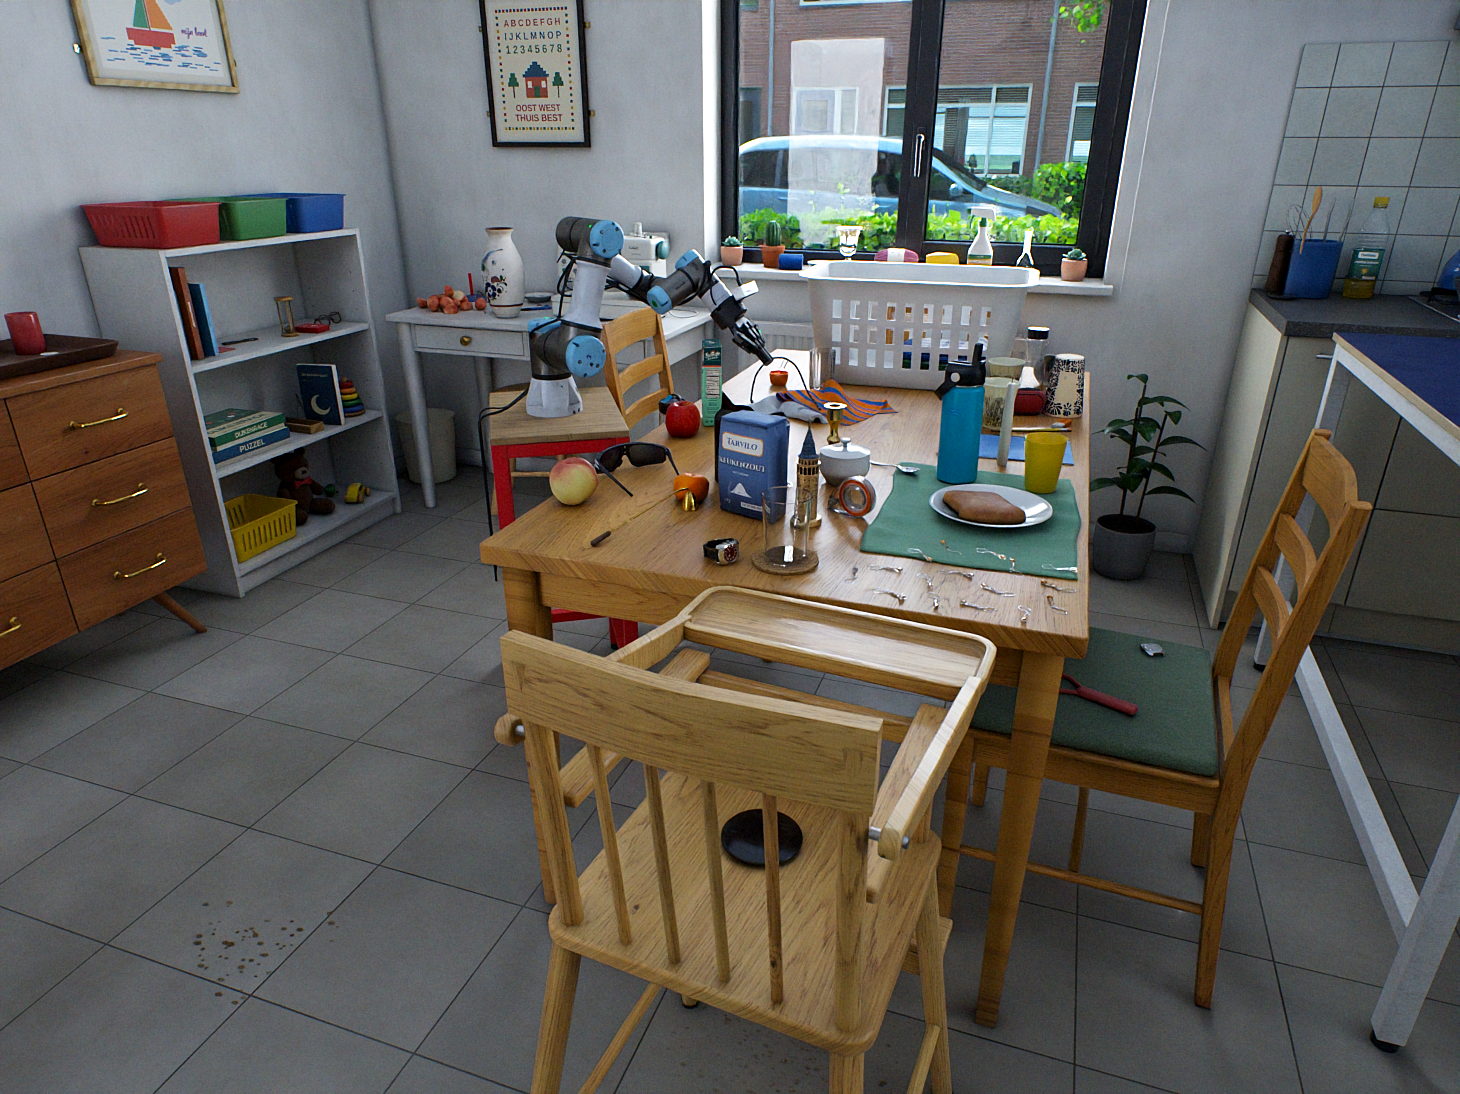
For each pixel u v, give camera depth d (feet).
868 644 3.857
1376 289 9.192
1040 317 10.344
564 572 4.636
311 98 10.899
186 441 9.062
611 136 11.163
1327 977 5.303
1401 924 4.766
